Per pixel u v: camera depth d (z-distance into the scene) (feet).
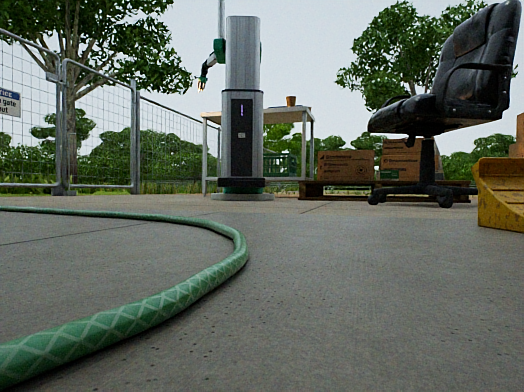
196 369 0.466
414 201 7.545
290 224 2.409
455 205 6.008
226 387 0.424
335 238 1.735
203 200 7.462
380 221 2.697
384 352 0.519
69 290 0.818
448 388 0.426
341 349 0.528
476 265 1.131
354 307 0.718
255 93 7.340
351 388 0.424
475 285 0.891
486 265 1.132
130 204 5.334
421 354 0.514
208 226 2.038
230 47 7.396
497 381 0.442
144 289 0.832
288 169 10.678
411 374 0.458
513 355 0.512
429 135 6.021
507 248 1.469
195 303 0.735
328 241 1.633
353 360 0.494
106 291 0.813
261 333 0.585
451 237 1.804
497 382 0.440
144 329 0.568
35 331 0.584
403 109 5.374
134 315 0.551
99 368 0.466
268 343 0.547
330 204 6.028
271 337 0.569
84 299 0.753
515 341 0.560
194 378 0.444
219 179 7.295
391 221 2.704
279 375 0.453
